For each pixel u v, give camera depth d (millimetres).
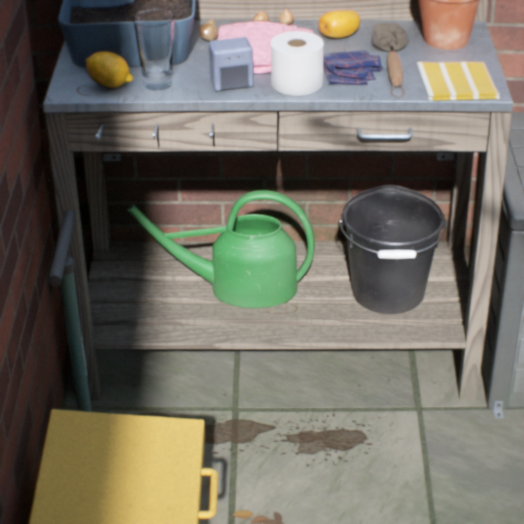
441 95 2597
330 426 3034
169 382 3168
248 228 3132
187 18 2650
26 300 2674
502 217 2869
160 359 3241
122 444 2558
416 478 2887
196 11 2907
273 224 3092
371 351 3260
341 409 3084
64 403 3105
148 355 3254
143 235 3362
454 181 3191
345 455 2952
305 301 3151
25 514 2624
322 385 3154
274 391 3137
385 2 2889
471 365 3034
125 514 2403
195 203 3299
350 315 3086
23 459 2617
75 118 2635
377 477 2892
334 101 2593
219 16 2914
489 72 2699
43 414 2855
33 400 2739
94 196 3220
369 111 2619
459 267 3244
